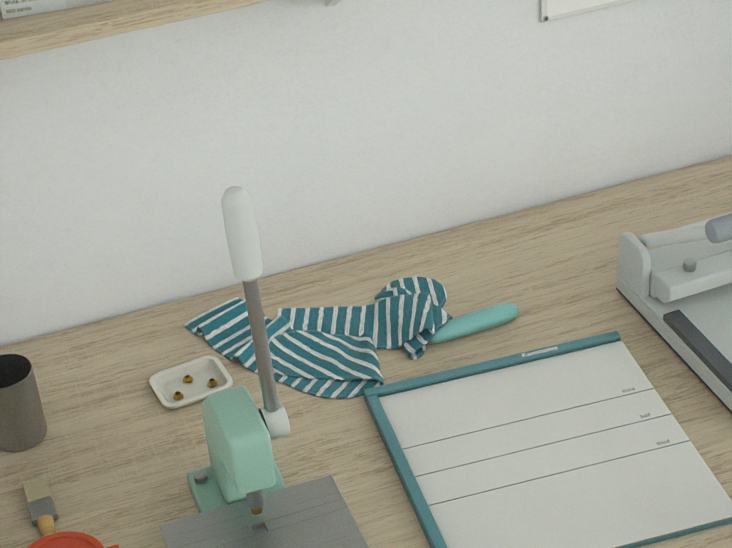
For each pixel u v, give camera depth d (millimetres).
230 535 1762
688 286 2007
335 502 1792
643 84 2254
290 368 2025
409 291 2119
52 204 2037
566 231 2238
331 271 2199
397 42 2082
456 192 2244
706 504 1779
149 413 1983
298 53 2041
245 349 2043
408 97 2133
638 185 2318
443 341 2045
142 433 1954
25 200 2021
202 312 2143
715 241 1857
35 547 1679
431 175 2214
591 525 1765
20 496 1879
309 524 1767
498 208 2285
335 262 2215
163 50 1974
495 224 2263
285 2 1996
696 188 2302
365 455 1895
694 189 2300
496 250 2212
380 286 2163
